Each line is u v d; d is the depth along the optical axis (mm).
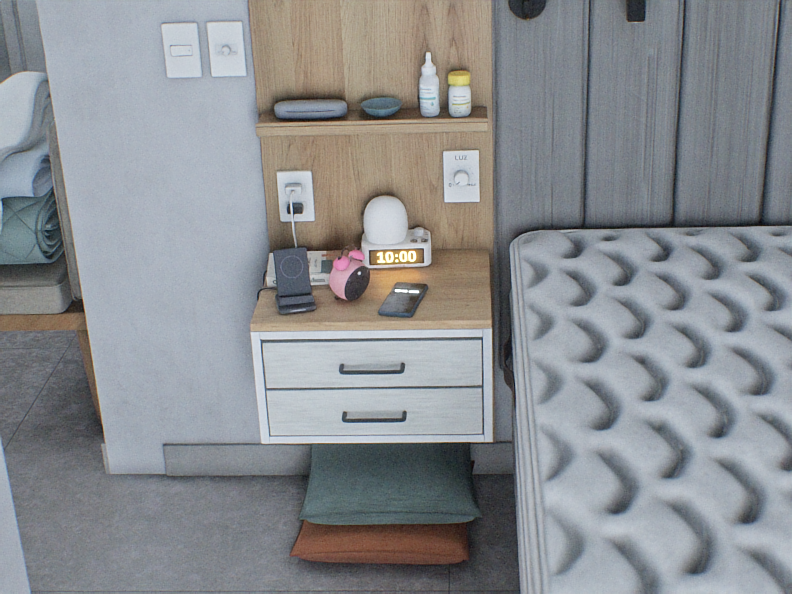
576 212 2887
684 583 1693
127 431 3236
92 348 3141
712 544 1800
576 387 2187
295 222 2955
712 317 2411
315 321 2641
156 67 2836
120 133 2904
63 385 3742
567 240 2795
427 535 2849
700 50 2719
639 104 2769
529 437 2078
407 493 2815
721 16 2687
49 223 3439
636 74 2741
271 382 2700
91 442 3440
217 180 2941
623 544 1805
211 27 2783
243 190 2948
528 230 2907
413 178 2896
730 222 2874
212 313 3085
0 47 5354
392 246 2848
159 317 3096
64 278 3391
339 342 2653
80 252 3034
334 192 2920
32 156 3376
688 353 2297
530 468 1994
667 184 2848
